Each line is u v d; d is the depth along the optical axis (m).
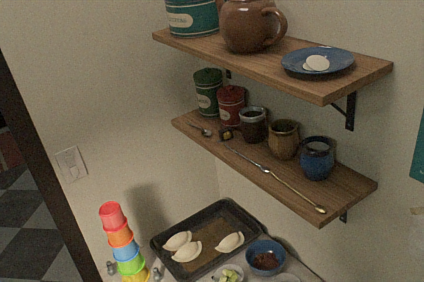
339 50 0.783
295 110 1.054
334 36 0.841
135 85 1.284
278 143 0.989
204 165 1.606
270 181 0.958
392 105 0.790
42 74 1.103
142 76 1.286
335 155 0.993
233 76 1.243
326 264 1.237
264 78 0.775
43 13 1.045
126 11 1.171
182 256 1.420
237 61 0.852
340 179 0.931
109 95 1.245
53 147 1.205
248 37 0.835
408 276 0.951
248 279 1.318
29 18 1.030
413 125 0.768
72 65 1.142
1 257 2.630
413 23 0.685
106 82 1.222
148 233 1.574
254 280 1.311
